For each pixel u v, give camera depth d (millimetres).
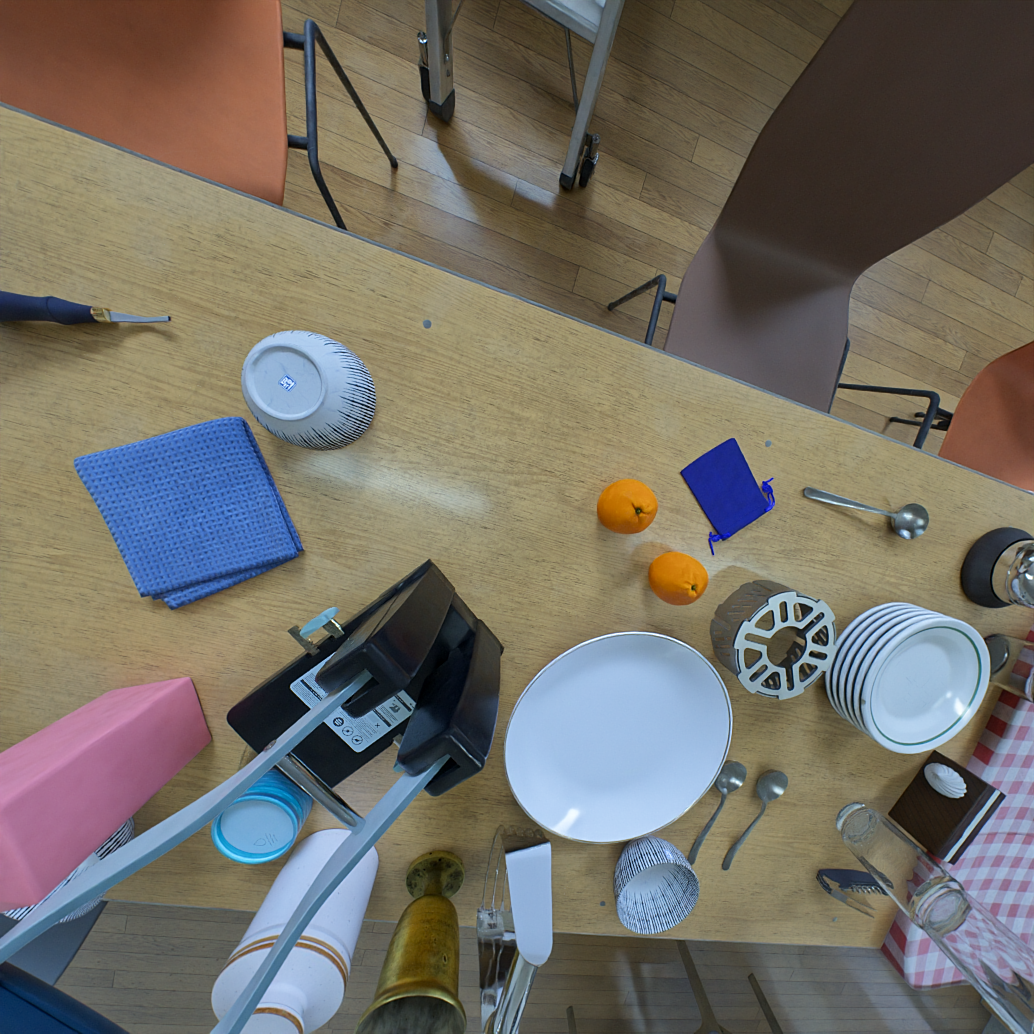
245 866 338
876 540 383
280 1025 240
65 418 265
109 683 297
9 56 432
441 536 318
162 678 302
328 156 858
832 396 682
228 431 273
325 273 275
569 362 311
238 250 265
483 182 913
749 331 623
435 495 312
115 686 298
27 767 210
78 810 215
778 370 639
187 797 320
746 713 393
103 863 146
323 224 271
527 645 345
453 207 912
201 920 1103
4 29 428
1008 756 441
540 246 955
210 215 259
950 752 447
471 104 884
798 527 367
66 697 293
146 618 293
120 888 324
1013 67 362
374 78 848
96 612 287
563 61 898
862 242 568
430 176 895
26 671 286
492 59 876
